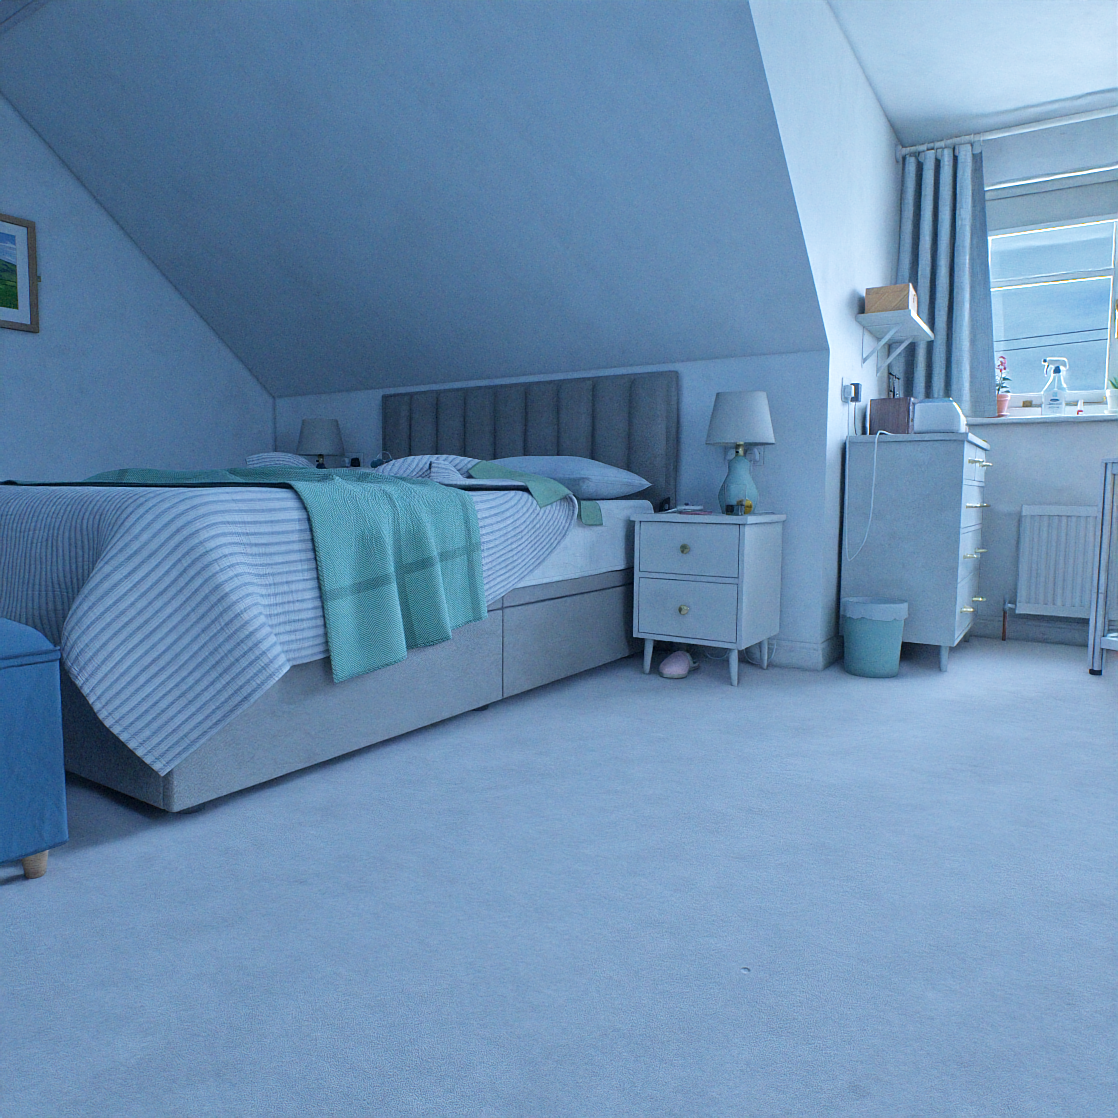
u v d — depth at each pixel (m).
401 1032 0.929
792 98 2.316
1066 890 1.275
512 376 3.528
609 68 2.263
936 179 3.505
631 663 2.978
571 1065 0.878
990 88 3.092
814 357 2.818
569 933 1.145
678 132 2.344
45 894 1.233
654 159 2.442
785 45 2.243
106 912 1.184
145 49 2.787
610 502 2.775
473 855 1.390
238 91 2.794
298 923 1.163
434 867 1.343
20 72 3.089
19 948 1.086
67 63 2.967
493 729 2.132
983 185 3.376
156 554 1.391
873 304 3.047
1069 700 2.479
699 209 2.527
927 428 2.836
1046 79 3.015
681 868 1.348
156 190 3.370
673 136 2.360
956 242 3.390
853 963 1.074
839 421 2.947
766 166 2.332
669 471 3.085
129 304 3.717
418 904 1.221
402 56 2.462
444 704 2.070
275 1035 0.920
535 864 1.358
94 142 3.265
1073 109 3.245
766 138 2.265
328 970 1.049
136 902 1.214
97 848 1.396
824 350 2.798
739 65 2.130
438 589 1.874
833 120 2.682
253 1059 0.880
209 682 1.417
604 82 2.301
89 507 1.490
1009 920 1.184
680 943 1.121
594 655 2.707
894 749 1.989
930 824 1.534
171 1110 0.804
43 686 1.253
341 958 1.076
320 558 1.643
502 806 1.609
